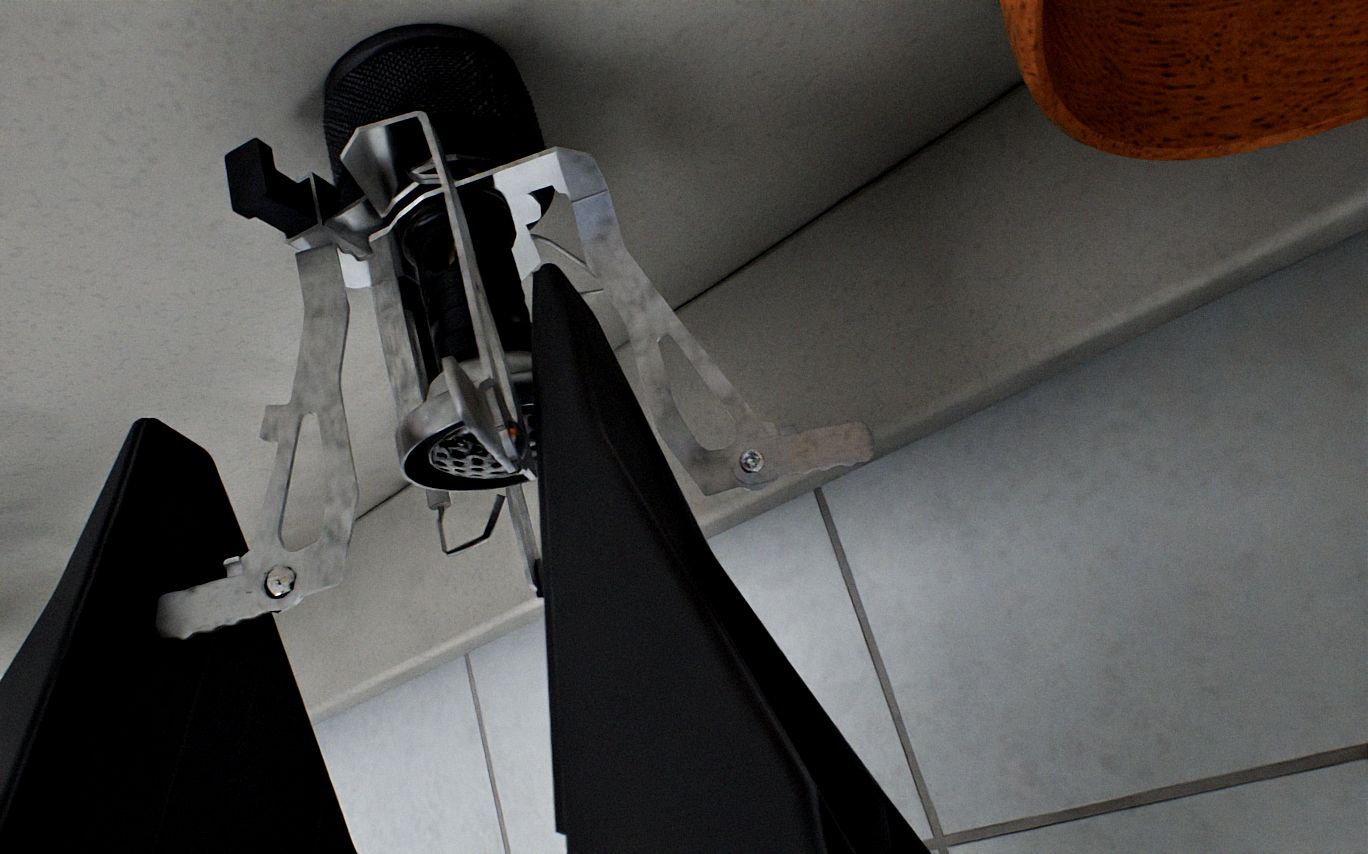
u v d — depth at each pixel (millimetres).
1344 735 178
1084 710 205
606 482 95
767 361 237
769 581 256
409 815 338
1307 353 187
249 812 135
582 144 183
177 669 129
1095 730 204
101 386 213
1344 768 177
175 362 213
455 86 142
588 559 91
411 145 134
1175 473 199
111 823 115
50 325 188
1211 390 196
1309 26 146
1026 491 217
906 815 227
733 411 141
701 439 247
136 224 168
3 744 110
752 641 126
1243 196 176
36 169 150
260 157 142
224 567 141
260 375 229
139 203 164
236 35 138
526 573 159
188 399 229
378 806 349
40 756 109
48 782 110
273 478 133
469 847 318
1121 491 205
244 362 221
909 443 227
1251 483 190
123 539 126
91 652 118
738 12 162
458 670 329
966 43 187
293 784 143
